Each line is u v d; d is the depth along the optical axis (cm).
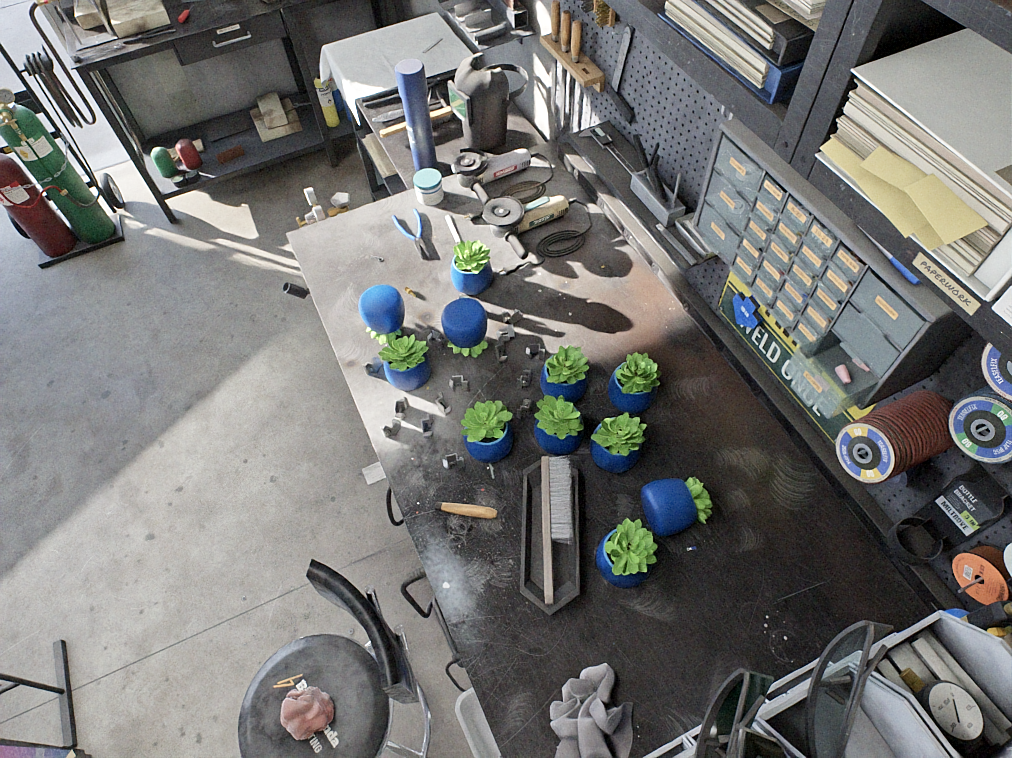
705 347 173.6
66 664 228.2
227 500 260.7
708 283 170.9
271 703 150.7
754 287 127.6
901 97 67.4
